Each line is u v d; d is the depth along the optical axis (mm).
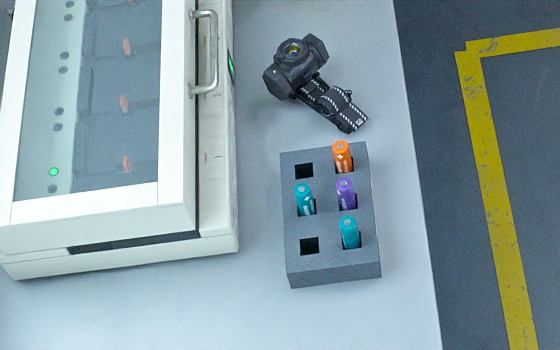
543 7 2447
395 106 1362
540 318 2022
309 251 1256
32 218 1203
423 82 2381
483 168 2229
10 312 1282
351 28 1446
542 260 2090
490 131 2278
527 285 2065
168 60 1302
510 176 2209
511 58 2379
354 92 1385
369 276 1227
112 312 1260
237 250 1266
